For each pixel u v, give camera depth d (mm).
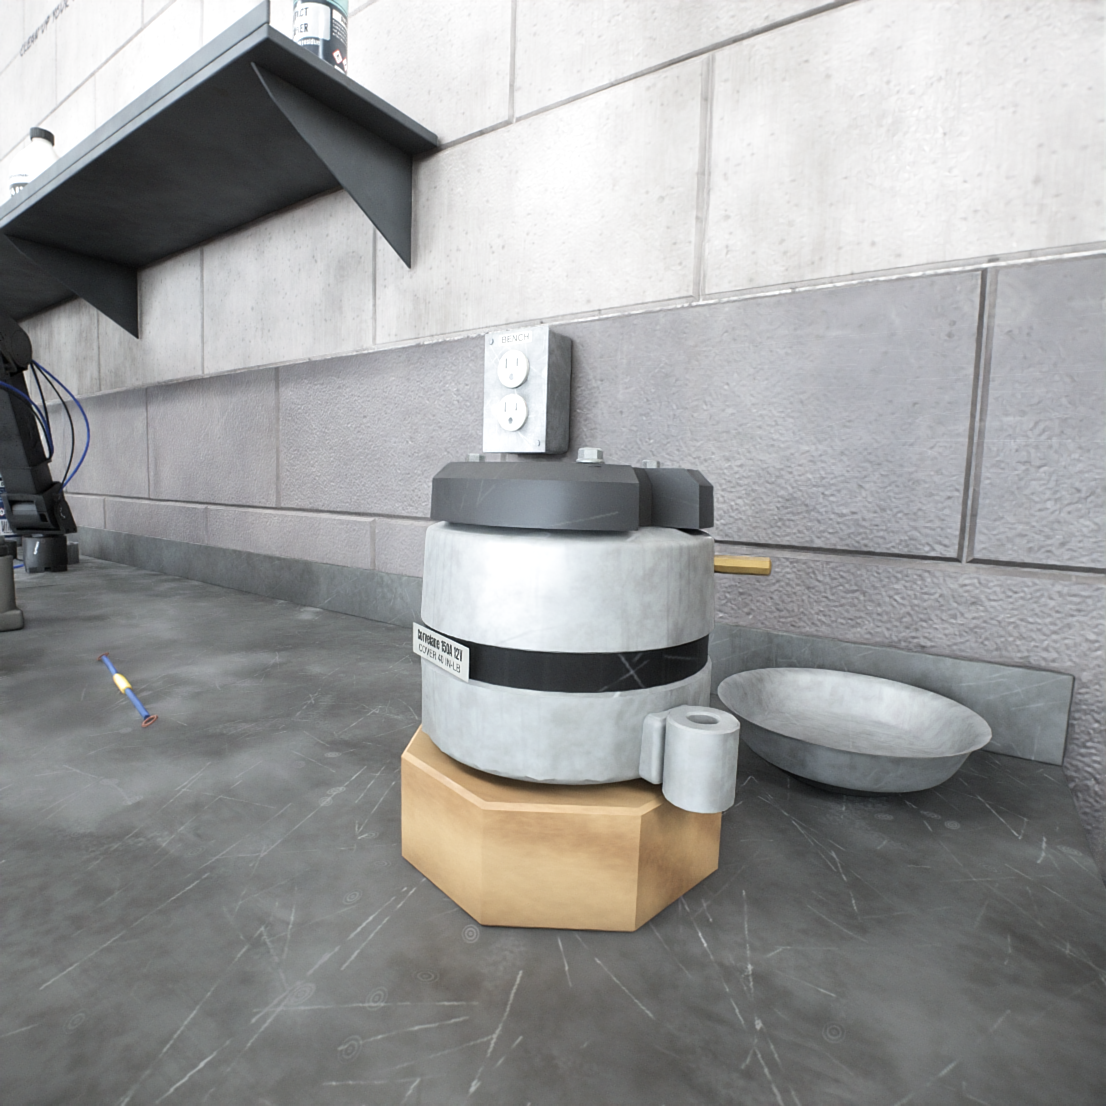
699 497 239
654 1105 161
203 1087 161
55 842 268
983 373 401
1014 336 388
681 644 238
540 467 221
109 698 447
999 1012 192
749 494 490
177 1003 188
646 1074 170
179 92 557
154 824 287
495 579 224
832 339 448
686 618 235
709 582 251
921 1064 174
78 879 244
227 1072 166
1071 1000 196
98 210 804
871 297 432
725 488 501
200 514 975
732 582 503
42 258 924
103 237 897
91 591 851
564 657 221
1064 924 233
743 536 495
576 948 219
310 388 796
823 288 451
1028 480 389
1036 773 367
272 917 229
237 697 460
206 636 632
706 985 203
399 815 304
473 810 226
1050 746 377
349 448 760
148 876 249
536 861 224
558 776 225
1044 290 377
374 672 532
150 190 746
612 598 219
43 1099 154
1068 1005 194
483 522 226
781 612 483
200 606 777
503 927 228
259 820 294
